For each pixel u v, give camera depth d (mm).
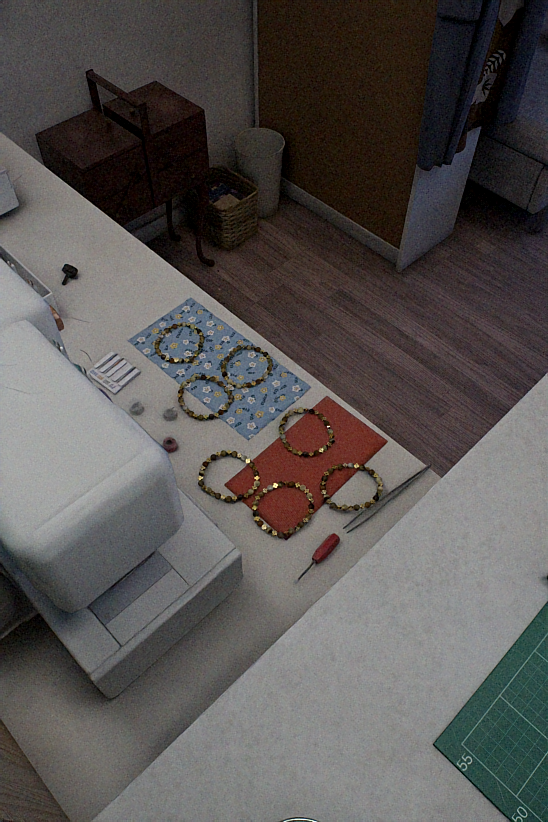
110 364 949
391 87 1862
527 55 1785
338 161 2194
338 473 852
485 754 489
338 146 2153
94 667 617
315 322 2143
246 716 506
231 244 2325
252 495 832
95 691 693
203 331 995
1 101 1688
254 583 765
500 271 2299
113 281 1059
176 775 481
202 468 849
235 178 2317
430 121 1725
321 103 2097
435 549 590
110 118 1852
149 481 514
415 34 1707
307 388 933
